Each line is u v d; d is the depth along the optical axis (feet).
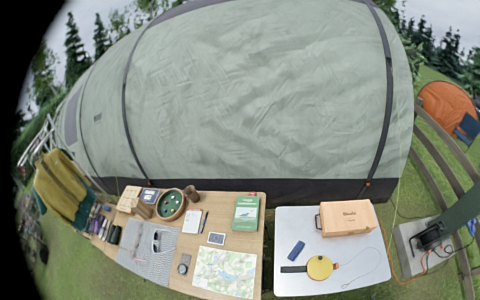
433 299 2.565
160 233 2.162
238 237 2.299
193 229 2.293
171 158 3.592
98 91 2.366
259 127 3.310
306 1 2.460
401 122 3.181
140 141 3.180
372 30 2.474
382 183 4.362
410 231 3.925
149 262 1.750
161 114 2.945
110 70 2.309
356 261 2.256
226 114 3.143
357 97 2.979
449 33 61.460
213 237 2.245
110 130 2.900
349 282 2.022
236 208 2.571
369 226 2.384
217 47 2.578
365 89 2.898
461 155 3.534
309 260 2.289
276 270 2.194
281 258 2.332
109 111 2.637
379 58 2.627
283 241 2.534
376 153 3.623
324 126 3.299
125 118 2.774
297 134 3.406
